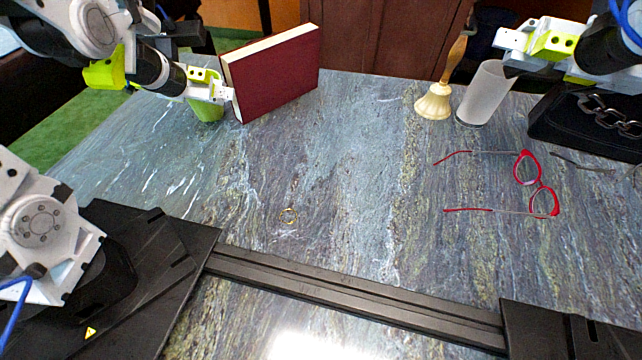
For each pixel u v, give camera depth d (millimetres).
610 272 372
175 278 324
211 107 558
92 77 303
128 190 480
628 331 288
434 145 531
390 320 312
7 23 238
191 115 608
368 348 323
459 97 625
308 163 509
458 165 497
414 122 575
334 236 415
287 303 357
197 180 490
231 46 2381
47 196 224
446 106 570
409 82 668
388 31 1197
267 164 510
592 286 361
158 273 328
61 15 230
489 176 480
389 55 1279
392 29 1187
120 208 401
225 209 450
